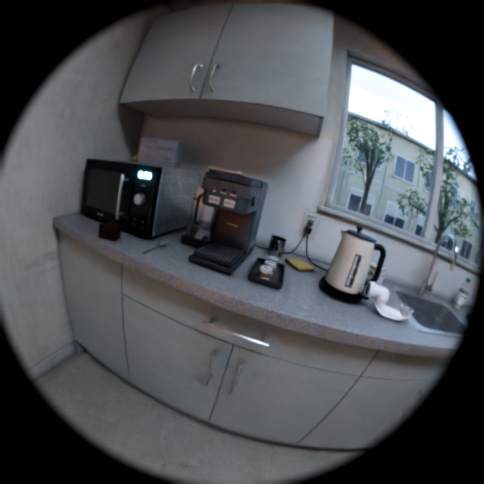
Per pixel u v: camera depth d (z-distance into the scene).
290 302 0.618
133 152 1.259
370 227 0.984
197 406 0.800
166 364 0.782
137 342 0.805
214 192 0.665
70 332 1.035
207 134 1.130
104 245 0.694
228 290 0.615
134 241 0.791
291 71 0.670
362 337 0.498
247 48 0.688
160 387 0.842
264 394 0.676
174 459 0.634
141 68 0.837
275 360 0.632
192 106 0.924
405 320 0.592
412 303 0.846
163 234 0.948
